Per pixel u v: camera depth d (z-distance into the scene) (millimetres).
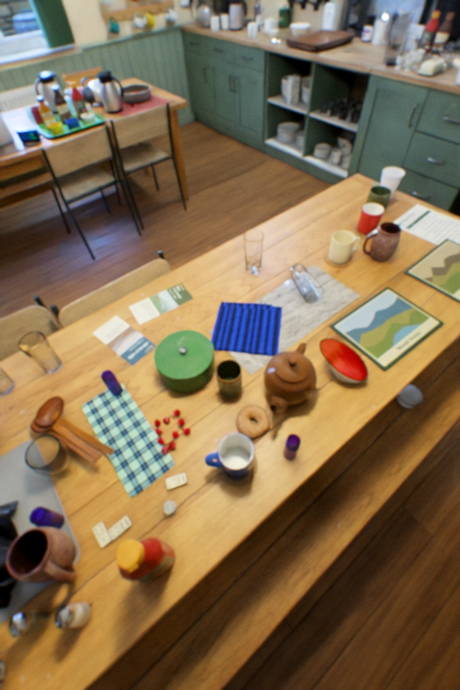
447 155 2146
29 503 770
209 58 3381
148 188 3190
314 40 2626
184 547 701
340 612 1201
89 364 1008
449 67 2116
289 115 3378
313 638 1163
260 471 788
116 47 3238
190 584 662
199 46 3406
